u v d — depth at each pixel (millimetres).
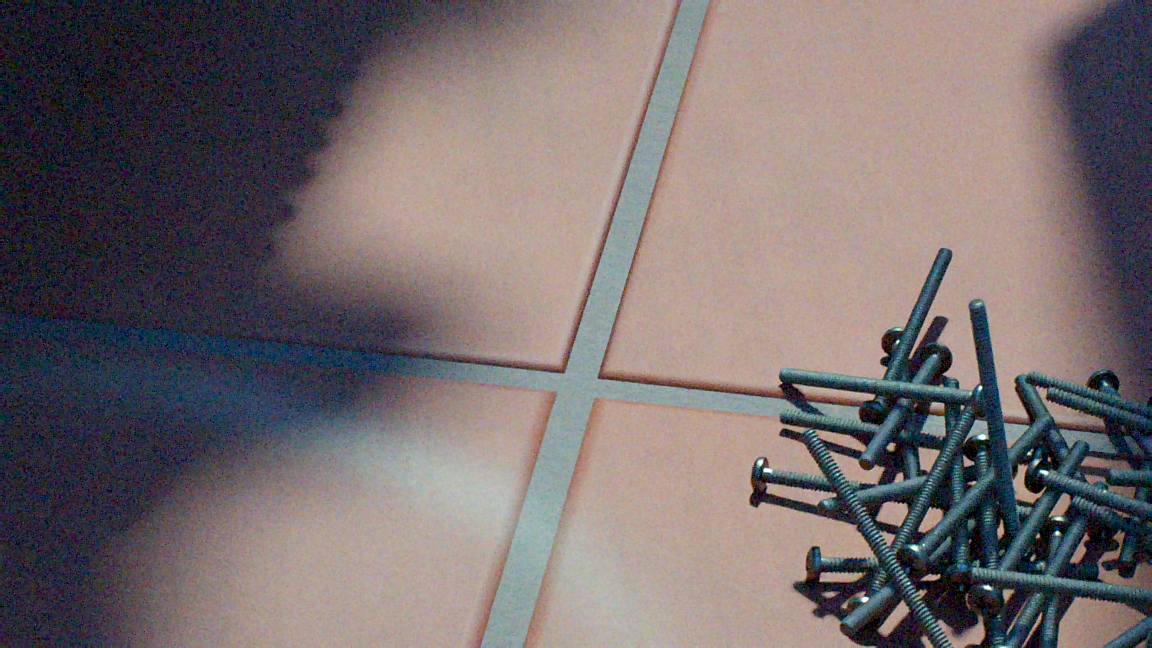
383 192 612
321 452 529
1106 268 591
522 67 663
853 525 512
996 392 488
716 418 541
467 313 571
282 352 560
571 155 628
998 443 492
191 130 634
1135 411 530
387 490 519
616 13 688
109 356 555
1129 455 533
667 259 590
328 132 634
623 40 676
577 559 502
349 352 560
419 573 498
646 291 579
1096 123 645
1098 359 561
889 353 559
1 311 570
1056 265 591
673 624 487
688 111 646
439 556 502
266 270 584
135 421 536
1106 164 629
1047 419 516
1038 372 533
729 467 527
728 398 549
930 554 485
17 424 534
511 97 650
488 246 594
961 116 647
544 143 632
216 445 530
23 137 630
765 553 505
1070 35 683
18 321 567
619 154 628
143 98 646
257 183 614
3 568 497
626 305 575
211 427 535
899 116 646
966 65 669
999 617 482
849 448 533
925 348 553
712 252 593
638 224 605
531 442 533
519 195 612
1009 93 657
